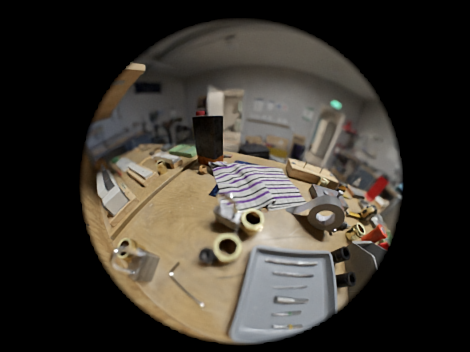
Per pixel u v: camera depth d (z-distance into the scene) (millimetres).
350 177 1611
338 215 127
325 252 112
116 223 109
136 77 87
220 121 271
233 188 263
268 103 2394
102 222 86
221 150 342
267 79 1903
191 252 128
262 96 2303
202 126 264
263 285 94
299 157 2721
